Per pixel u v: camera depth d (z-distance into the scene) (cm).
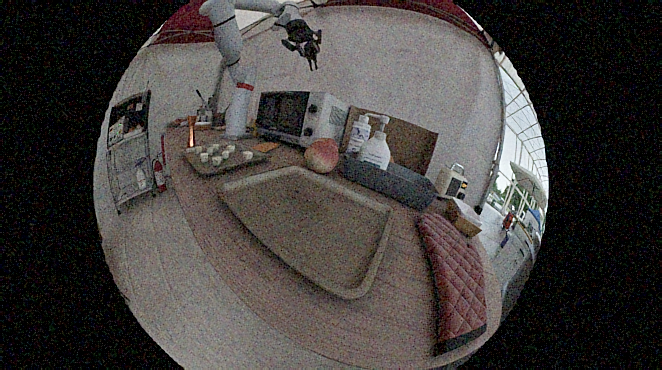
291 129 50.2
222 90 137.1
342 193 26.6
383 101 67.0
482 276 7.9
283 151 47.6
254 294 8.4
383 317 8.0
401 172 41.2
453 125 49.0
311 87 85.6
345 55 65.5
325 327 7.1
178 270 45.7
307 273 9.9
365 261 13.3
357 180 33.9
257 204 18.5
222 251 10.9
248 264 10.8
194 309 32.3
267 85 99.8
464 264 11.1
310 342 5.8
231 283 8.5
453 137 51.2
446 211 31.7
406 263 14.1
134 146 55.6
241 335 33.0
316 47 28.2
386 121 32.7
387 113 67.7
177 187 16.3
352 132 51.6
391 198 31.2
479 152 44.4
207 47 81.4
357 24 50.2
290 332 6.3
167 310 19.0
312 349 5.3
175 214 80.5
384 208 23.2
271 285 9.7
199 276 51.2
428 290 10.1
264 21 79.3
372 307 9.0
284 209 19.1
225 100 138.6
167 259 46.0
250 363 19.8
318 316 8.0
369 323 7.5
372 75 64.6
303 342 5.7
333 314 8.3
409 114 61.5
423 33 33.4
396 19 36.4
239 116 50.9
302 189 25.3
